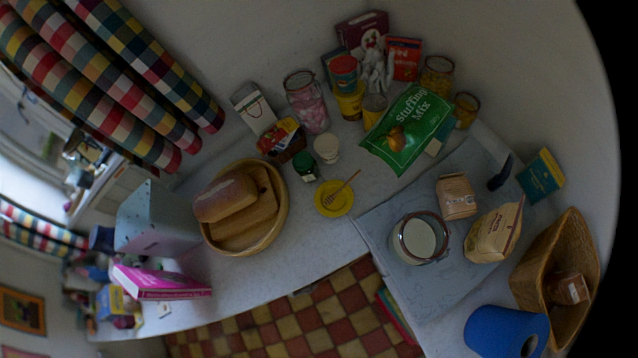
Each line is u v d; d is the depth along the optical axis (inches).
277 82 26.79
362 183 19.83
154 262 27.57
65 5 7.25
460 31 11.81
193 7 15.32
